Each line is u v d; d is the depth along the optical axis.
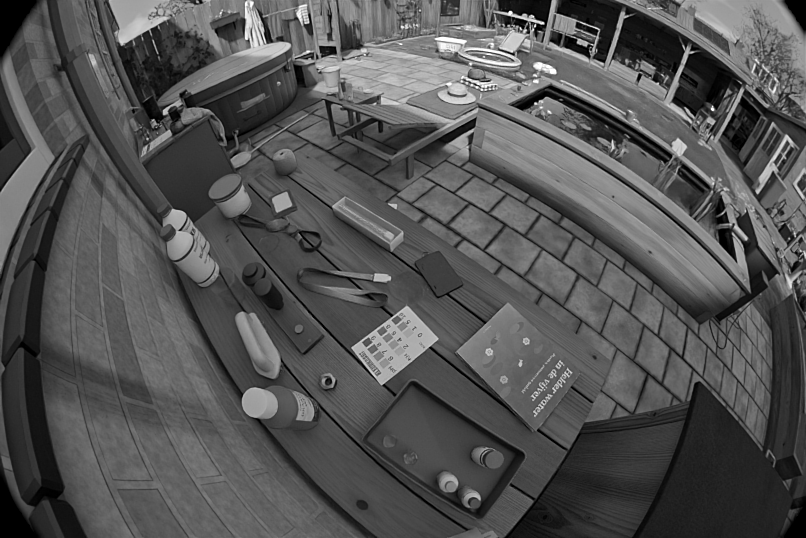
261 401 0.297
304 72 3.059
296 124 2.591
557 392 0.468
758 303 1.359
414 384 0.493
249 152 2.295
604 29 6.425
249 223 0.714
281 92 2.576
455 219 1.803
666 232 1.263
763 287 0.839
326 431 0.447
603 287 1.522
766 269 0.872
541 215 1.845
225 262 0.652
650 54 5.602
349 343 0.545
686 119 4.402
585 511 0.389
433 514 0.363
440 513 0.365
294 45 3.689
